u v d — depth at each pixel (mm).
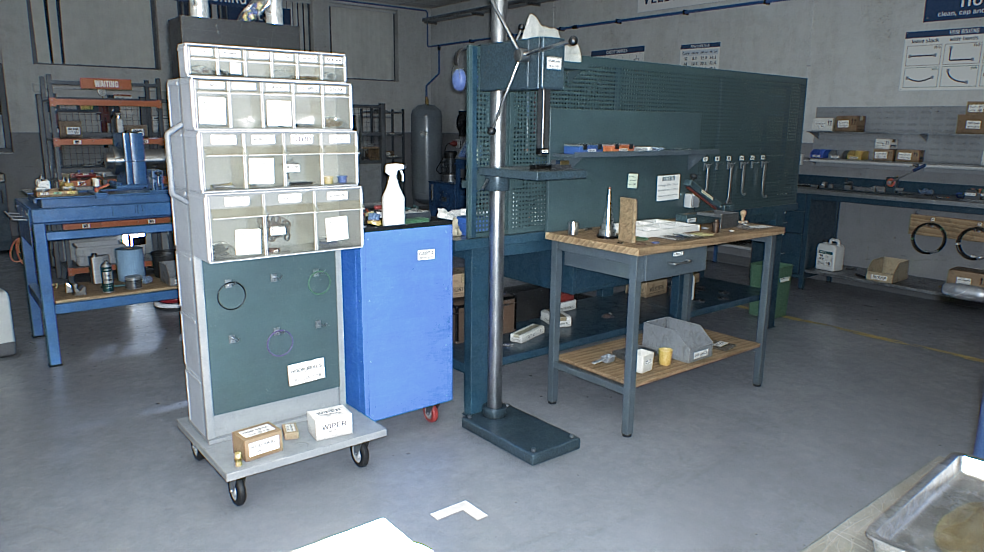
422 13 11264
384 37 10981
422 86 11491
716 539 2528
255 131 2549
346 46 10629
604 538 2529
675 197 4148
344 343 3219
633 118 3812
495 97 3124
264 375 2897
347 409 2941
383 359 3157
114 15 8687
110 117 8376
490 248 3274
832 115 6613
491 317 3335
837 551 897
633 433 3400
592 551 2451
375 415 3183
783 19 6879
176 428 3394
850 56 6435
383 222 3127
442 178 11653
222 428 2844
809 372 4274
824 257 6392
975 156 5749
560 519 2649
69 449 3159
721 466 3076
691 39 7705
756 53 7141
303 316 2960
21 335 4829
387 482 2909
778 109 4766
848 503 2777
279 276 2865
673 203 4146
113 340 4745
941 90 5893
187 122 2507
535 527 2595
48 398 3737
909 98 6097
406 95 11338
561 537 2533
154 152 4842
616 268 3346
